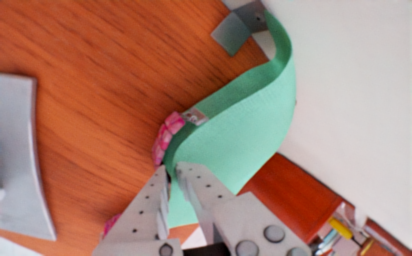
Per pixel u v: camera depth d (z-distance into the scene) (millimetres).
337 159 242
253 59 131
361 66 71
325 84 115
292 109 114
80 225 119
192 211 130
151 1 84
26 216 81
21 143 68
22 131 67
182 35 102
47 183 94
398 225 209
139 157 123
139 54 95
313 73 116
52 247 111
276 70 135
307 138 278
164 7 89
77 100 88
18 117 63
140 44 93
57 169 95
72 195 107
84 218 119
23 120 65
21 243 89
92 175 110
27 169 75
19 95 59
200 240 1623
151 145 124
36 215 86
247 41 122
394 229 254
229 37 112
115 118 104
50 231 97
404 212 149
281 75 79
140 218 59
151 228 54
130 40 89
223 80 128
